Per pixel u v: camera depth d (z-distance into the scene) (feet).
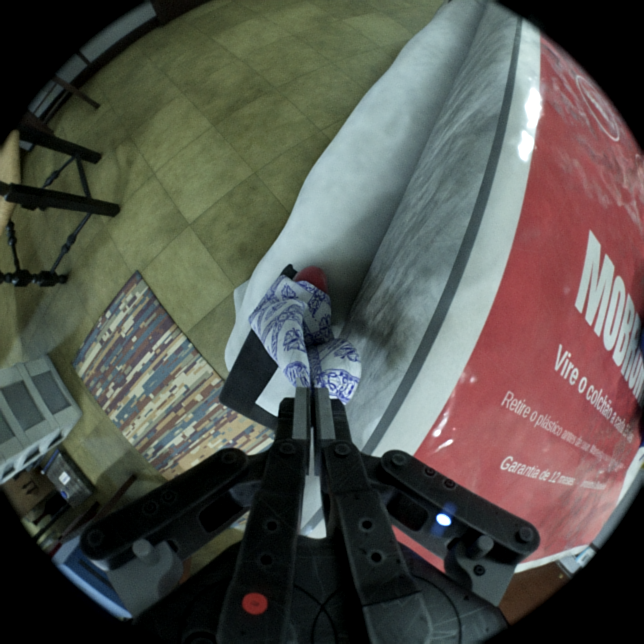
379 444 0.508
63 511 2.545
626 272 0.575
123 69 2.181
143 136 2.424
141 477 2.878
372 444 0.512
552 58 0.436
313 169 1.235
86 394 2.700
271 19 2.302
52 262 2.467
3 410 1.415
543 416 0.589
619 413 0.654
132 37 1.959
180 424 2.829
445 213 0.563
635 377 0.648
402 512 0.232
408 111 1.166
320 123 2.606
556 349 0.566
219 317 2.756
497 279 0.488
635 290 0.592
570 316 0.561
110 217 2.512
